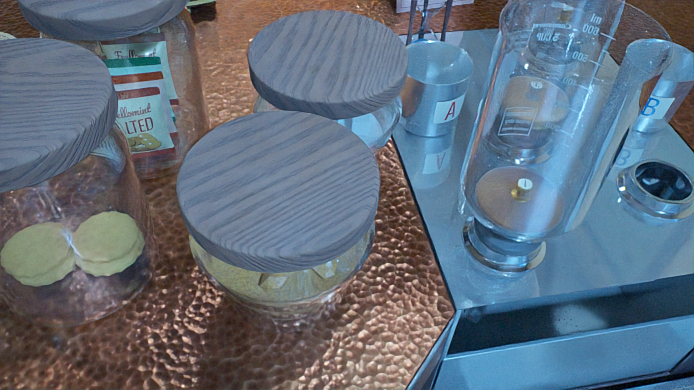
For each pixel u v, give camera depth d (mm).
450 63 503
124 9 349
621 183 467
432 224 434
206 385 342
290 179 312
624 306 604
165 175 458
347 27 419
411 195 454
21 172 263
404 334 370
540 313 594
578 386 543
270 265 285
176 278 393
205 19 617
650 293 573
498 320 587
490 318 588
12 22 599
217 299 383
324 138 336
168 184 452
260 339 364
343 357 358
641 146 504
